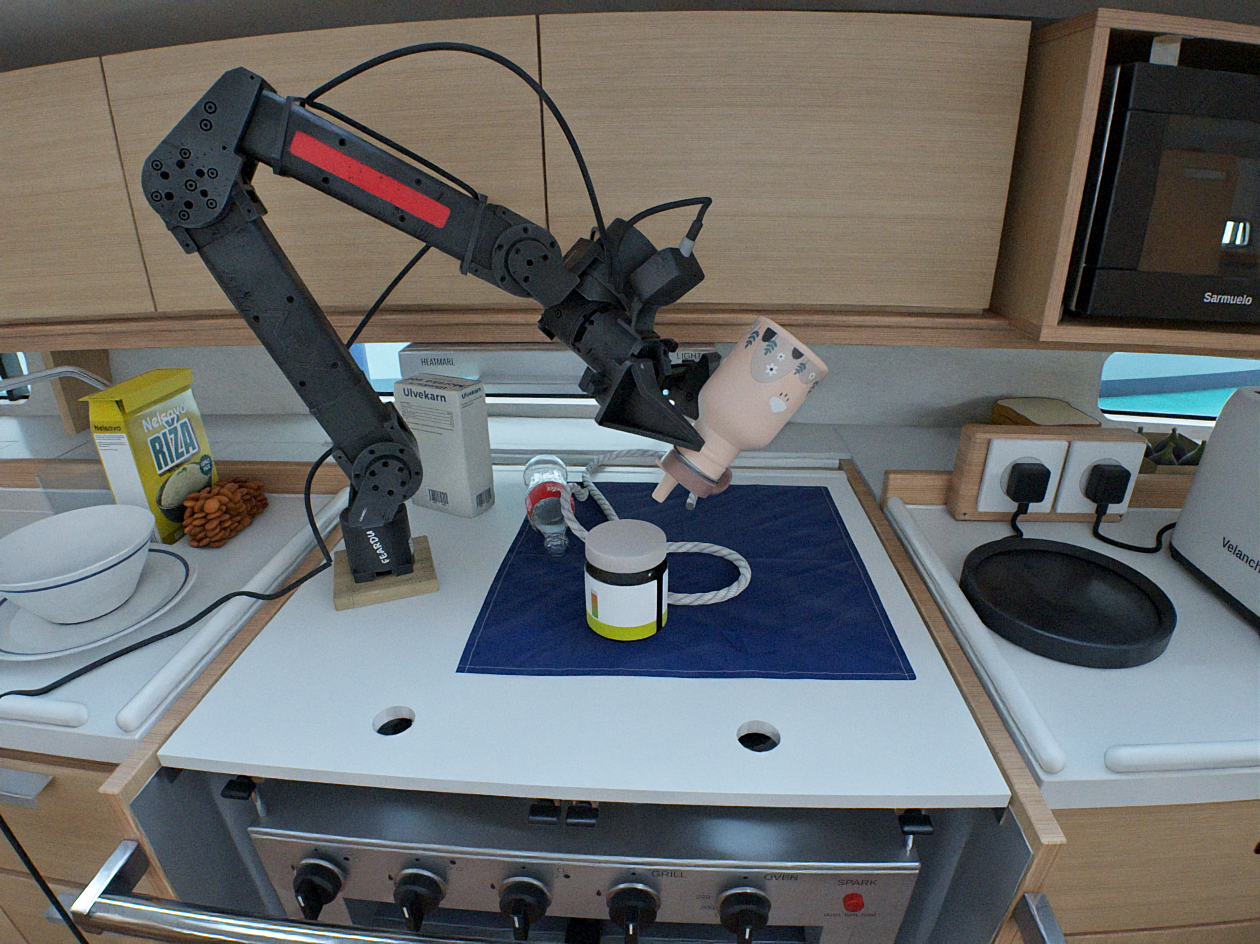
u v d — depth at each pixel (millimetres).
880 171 718
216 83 423
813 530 729
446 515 772
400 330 830
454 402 704
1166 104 581
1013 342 790
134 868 421
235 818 535
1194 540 618
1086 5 677
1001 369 980
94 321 851
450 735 465
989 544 653
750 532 726
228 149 441
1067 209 640
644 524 569
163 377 694
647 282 537
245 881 544
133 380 687
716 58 682
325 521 736
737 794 419
